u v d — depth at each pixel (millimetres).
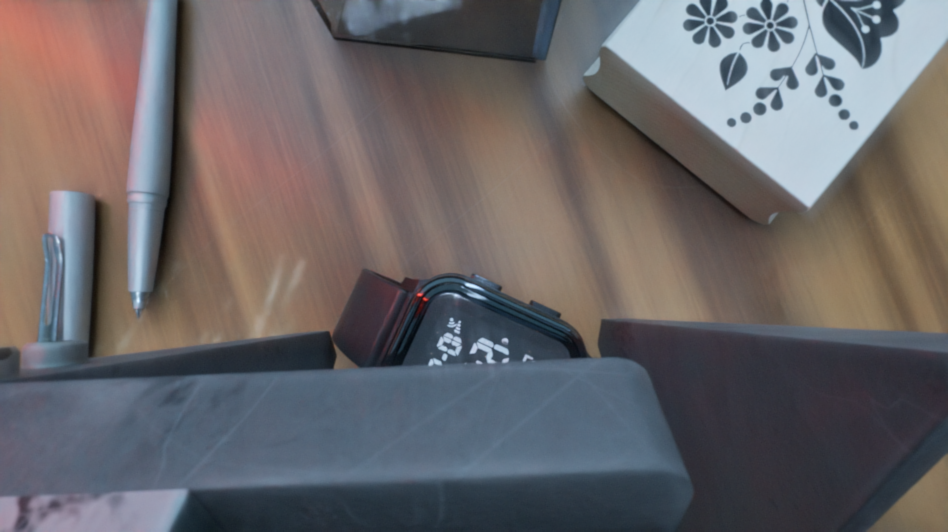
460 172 170
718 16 139
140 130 161
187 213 171
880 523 161
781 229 167
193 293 169
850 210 167
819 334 52
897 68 137
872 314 165
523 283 168
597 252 168
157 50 164
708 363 68
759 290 166
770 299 166
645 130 163
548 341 109
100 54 175
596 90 164
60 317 158
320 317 168
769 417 54
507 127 171
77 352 56
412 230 169
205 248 170
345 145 172
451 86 172
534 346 109
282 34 174
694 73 138
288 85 173
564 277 168
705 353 69
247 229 170
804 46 138
